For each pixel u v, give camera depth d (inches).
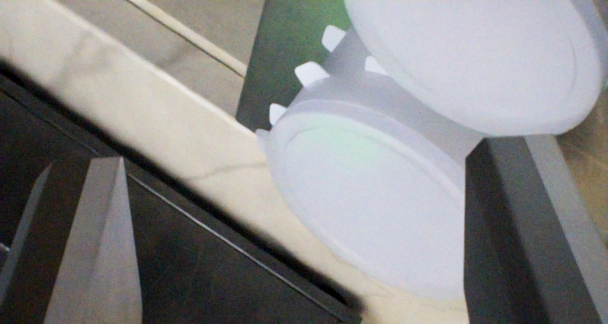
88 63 32.37
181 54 31.16
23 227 5.12
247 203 33.00
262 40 27.49
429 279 25.88
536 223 4.85
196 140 32.13
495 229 4.94
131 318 5.63
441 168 23.05
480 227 5.19
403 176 23.90
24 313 4.46
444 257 25.11
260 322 32.28
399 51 21.24
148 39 31.20
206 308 32.22
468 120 22.96
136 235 32.79
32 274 4.70
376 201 25.02
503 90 20.60
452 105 22.98
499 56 20.07
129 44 31.06
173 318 31.97
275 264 33.03
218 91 30.87
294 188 26.26
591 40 18.63
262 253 33.11
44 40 32.78
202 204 34.41
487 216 5.06
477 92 20.99
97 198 5.22
